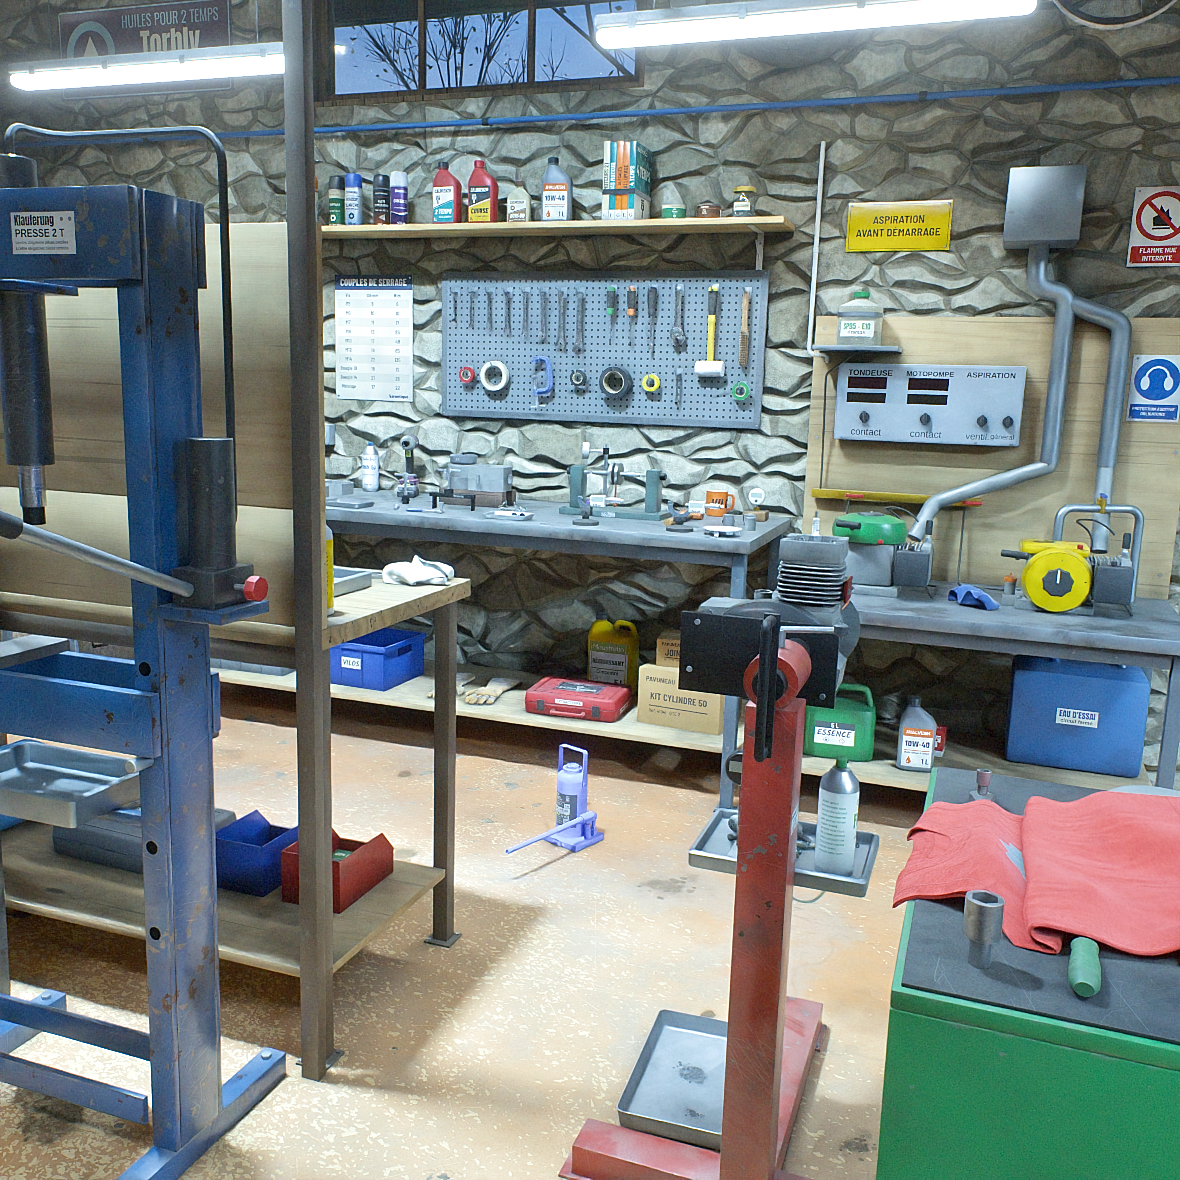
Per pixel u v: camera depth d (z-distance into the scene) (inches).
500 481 160.56
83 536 86.30
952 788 56.33
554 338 166.85
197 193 185.40
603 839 132.19
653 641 169.92
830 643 71.82
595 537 140.84
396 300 175.62
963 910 43.05
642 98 157.47
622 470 155.46
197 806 73.08
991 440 144.42
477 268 170.22
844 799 71.34
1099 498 140.94
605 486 158.63
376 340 177.97
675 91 155.73
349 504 154.62
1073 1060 35.75
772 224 147.05
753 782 67.06
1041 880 43.57
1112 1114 35.60
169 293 66.40
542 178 158.82
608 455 167.67
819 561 74.47
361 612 86.48
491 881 120.21
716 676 74.87
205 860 74.38
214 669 172.86
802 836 77.30
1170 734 121.62
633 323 162.26
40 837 109.39
